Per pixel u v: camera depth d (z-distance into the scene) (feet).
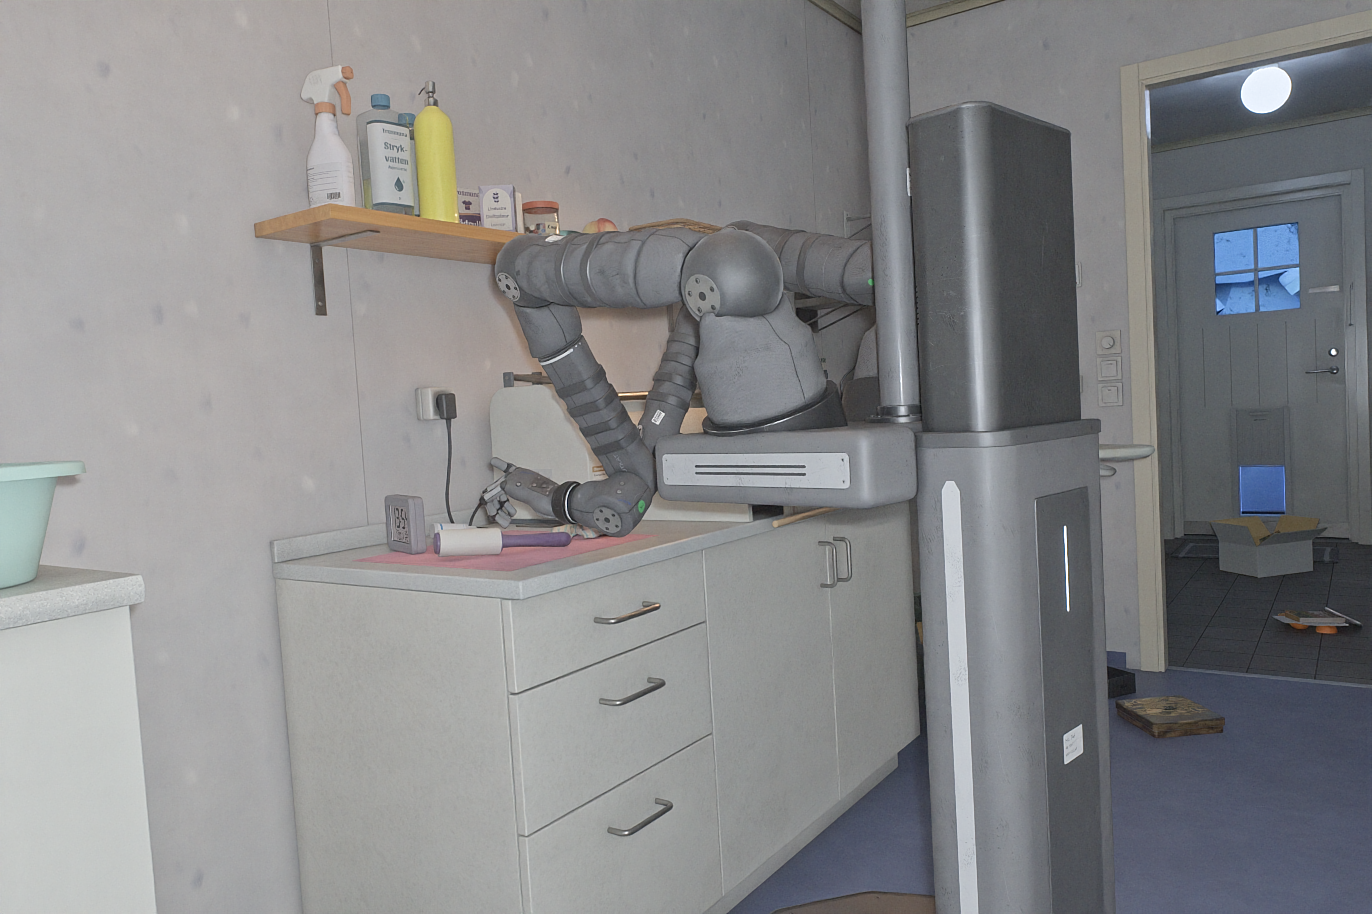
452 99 6.907
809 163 11.356
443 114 6.008
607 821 5.179
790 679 6.834
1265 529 17.265
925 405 3.406
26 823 2.972
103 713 3.158
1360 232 18.281
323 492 5.998
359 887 5.464
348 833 5.482
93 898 3.124
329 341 6.052
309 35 5.975
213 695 5.406
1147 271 11.091
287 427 5.806
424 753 5.055
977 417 3.266
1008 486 3.216
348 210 5.338
